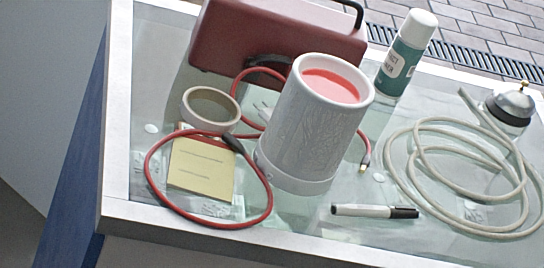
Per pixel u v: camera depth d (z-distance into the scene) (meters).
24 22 2.351
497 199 1.577
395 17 4.032
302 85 1.342
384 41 3.842
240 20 1.515
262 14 1.512
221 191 1.366
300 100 1.352
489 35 4.198
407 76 1.685
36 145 2.465
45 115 2.411
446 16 4.202
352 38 1.542
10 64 2.426
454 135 1.680
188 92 1.490
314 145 1.373
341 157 1.417
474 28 4.200
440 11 4.213
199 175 1.376
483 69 3.941
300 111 1.355
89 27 2.235
